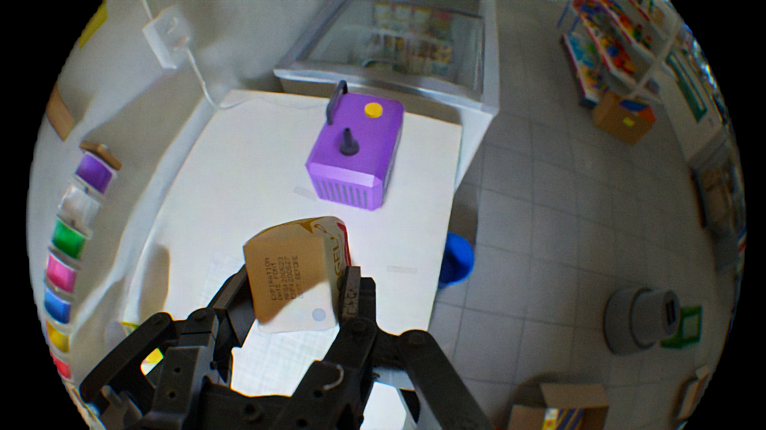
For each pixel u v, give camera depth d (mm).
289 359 397
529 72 2017
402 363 79
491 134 1712
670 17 716
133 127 364
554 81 2006
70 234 206
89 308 303
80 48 143
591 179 1630
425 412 64
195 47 444
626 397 1082
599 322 1274
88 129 256
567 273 1382
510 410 1114
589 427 939
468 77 858
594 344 1227
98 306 330
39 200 158
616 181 1643
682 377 1052
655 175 1710
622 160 1727
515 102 1849
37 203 152
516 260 1404
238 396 61
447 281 1352
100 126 283
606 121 1749
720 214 1216
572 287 1352
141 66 326
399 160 538
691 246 1473
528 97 1884
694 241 1493
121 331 295
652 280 1365
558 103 1893
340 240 132
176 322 87
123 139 348
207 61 500
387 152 415
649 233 1498
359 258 464
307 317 106
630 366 1159
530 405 1039
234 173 518
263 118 573
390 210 498
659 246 1462
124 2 191
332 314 107
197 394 56
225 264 448
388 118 431
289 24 767
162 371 56
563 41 2233
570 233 1473
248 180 513
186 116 503
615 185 1628
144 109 377
